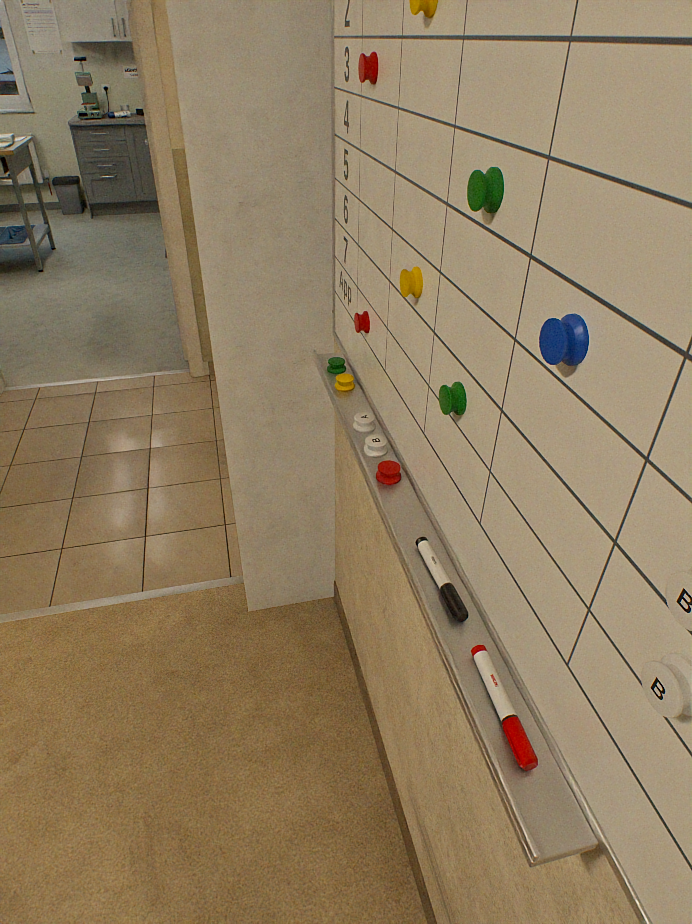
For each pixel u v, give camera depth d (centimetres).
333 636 189.0
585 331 43.5
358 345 114.4
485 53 52.4
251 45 107.3
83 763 154.7
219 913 128.2
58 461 264.0
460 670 64.3
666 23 32.5
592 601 47.6
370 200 93.6
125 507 239.0
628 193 37.4
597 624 47.3
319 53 110.5
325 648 185.2
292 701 170.3
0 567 211.3
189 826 142.6
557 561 52.1
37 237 476.7
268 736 161.6
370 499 129.9
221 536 225.9
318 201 126.2
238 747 159.0
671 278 34.9
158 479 254.2
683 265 33.9
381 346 98.6
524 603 59.5
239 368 144.6
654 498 38.9
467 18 54.7
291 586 194.5
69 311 406.1
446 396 67.6
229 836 141.0
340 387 114.2
